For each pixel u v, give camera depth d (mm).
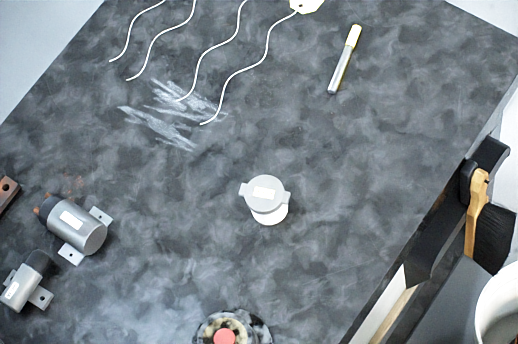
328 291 1666
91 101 1880
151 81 1885
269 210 1672
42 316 1697
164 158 1810
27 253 1754
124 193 1787
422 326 2635
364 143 1781
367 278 1669
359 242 1699
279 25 1910
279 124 1815
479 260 2068
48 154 1839
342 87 1835
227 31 1916
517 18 3025
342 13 1907
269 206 1675
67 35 3175
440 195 1753
